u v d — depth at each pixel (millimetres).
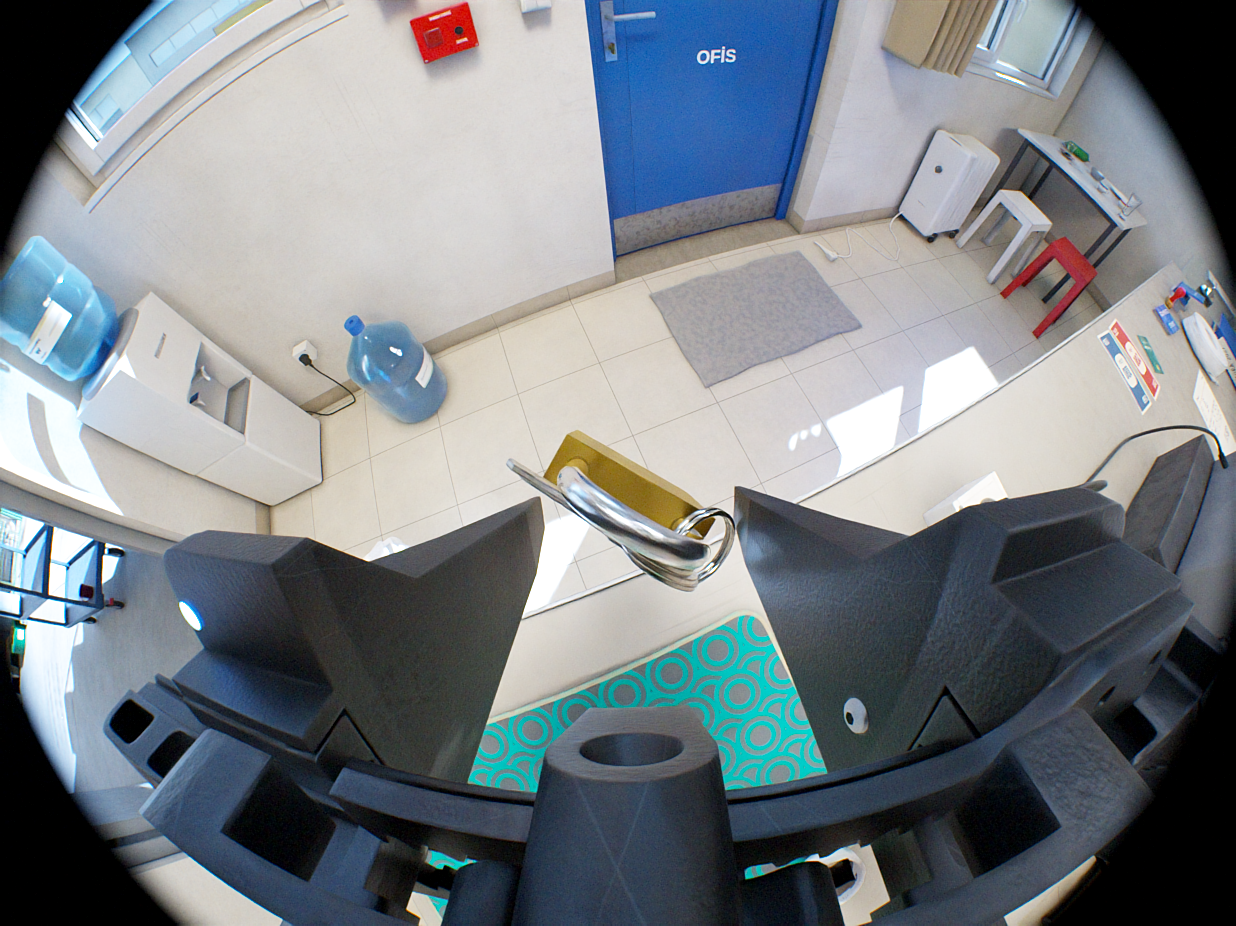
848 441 1323
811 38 918
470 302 1442
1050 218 1620
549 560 1255
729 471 1319
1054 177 1424
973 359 1413
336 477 1424
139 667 1106
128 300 662
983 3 489
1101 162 1022
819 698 60
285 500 1405
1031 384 344
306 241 918
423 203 1009
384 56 592
